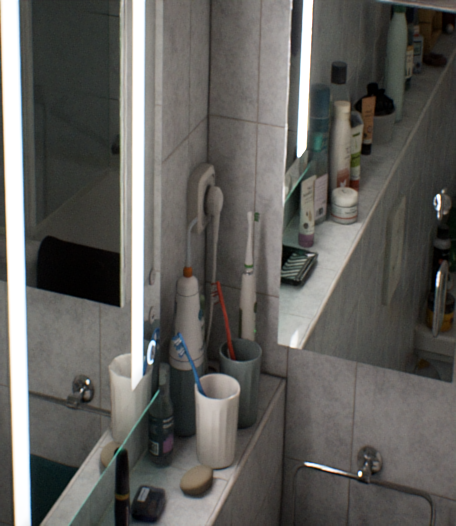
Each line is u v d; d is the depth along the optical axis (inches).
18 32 55.32
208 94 86.69
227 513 79.31
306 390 90.08
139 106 70.07
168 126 79.47
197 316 81.76
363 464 89.30
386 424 88.72
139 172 71.23
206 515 76.78
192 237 86.56
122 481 73.60
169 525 75.83
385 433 88.94
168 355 84.60
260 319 89.72
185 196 84.17
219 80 85.80
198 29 82.77
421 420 87.76
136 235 71.93
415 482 89.21
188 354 79.34
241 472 81.43
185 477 78.42
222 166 87.46
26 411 60.61
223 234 88.86
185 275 81.23
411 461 88.87
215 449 80.20
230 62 85.19
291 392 90.52
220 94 86.06
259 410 86.70
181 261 84.93
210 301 87.70
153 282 75.28
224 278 89.78
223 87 85.85
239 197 87.68
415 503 89.67
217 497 78.32
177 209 82.94
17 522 61.08
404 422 88.22
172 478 79.78
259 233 87.93
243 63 84.91
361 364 88.10
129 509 74.46
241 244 88.61
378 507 90.73
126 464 73.46
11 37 54.76
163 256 81.39
